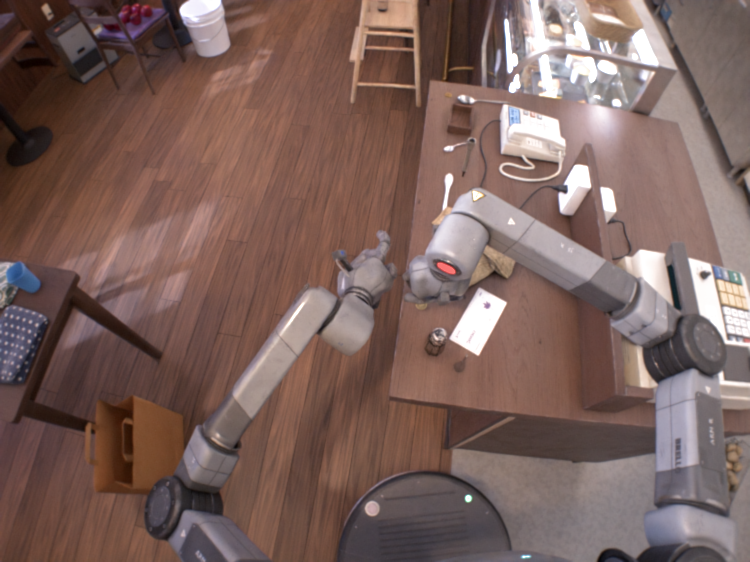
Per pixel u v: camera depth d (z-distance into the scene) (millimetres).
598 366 833
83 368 1821
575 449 1261
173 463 1537
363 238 2152
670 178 1191
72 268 2080
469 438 1303
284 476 1621
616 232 1093
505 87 1368
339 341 703
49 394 1756
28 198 2323
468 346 944
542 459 1640
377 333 1911
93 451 1644
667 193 1162
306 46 2964
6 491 1535
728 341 760
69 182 2373
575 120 1303
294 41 3000
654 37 1241
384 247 853
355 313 712
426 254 629
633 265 925
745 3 2095
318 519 1544
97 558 1436
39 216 2253
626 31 1186
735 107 2239
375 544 1283
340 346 711
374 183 2323
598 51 1193
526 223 623
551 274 648
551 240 619
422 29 3070
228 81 2781
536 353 935
